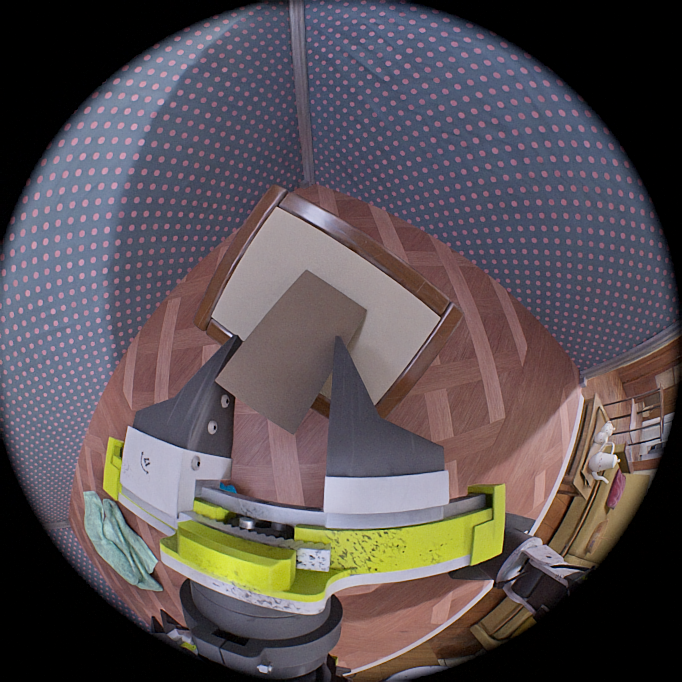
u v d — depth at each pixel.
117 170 0.111
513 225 0.238
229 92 0.142
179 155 0.181
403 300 0.120
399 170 0.306
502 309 0.328
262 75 0.142
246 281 0.121
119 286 0.230
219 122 0.183
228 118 0.188
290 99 0.225
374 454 0.058
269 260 0.118
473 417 0.263
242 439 0.257
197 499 0.056
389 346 0.125
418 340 0.124
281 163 0.355
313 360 0.096
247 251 0.117
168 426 0.061
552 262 0.219
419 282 0.116
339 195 0.436
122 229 0.182
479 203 0.257
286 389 0.088
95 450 0.216
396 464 0.056
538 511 0.180
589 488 0.346
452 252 0.373
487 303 0.332
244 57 0.087
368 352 0.127
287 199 0.109
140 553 0.131
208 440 0.071
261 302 0.123
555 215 0.161
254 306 0.124
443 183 0.274
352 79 0.165
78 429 0.202
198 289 0.344
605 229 0.090
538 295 0.287
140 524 0.176
